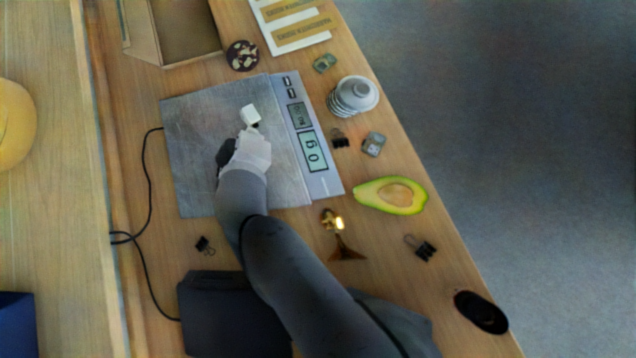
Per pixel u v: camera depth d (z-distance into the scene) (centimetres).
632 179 74.0
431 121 106.6
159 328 64.3
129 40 75.3
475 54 105.8
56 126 32.3
